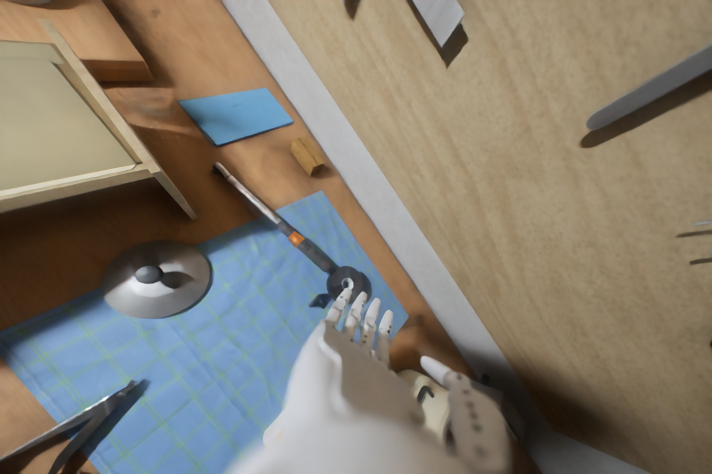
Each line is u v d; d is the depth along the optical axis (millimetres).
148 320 234
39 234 212
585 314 236
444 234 322
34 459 174
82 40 254
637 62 133
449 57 201
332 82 321
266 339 288
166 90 320
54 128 200
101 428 196
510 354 357
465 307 408
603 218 183
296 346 305
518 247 251
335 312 163
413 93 243
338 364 81
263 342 285
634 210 167
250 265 306
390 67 246
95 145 223
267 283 311
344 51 278
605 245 192
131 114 286
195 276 261
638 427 261
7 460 167
